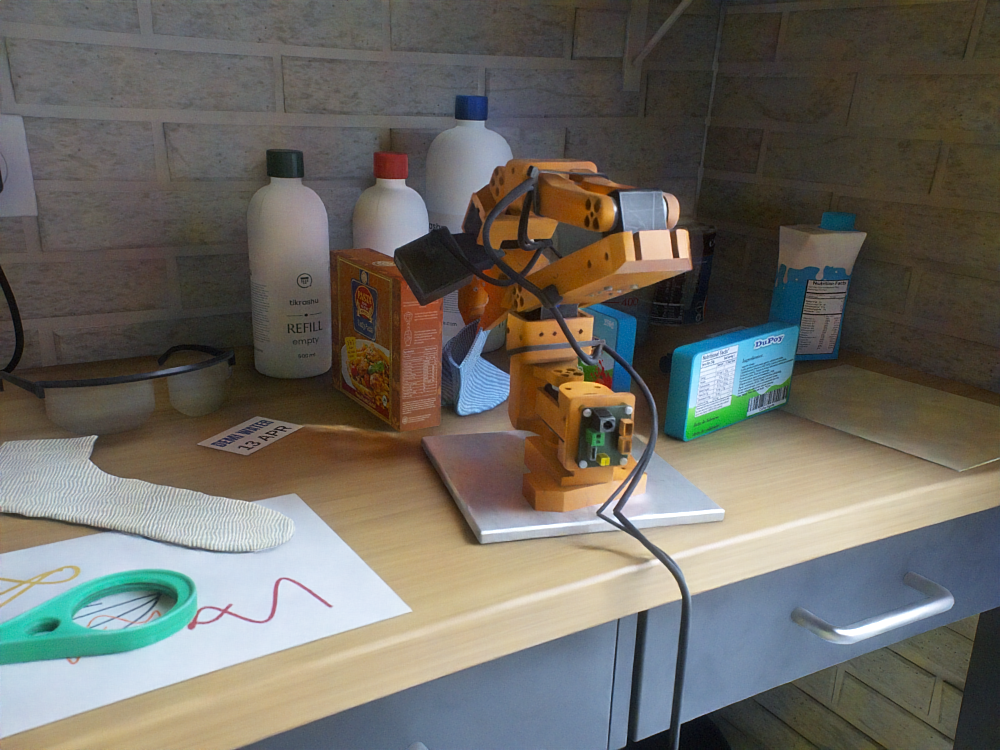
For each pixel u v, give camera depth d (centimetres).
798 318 98.2
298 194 83.7
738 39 115.5
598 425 58.6
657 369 95.3
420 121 101.4
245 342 98.6
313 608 51.6
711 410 78.0
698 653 67.2
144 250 91.2
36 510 61.0
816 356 100.0
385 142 100.1
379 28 95.8
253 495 64.6
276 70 92.3
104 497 62.9
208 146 90.8
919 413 85.3
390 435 75.8
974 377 97.2
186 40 87.7
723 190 120.3
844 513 66.3
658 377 92.8
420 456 71.9
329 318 89.0
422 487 66.7
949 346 98.8
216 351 83.6
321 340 88.2
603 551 58.9
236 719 45.8
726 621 67.7
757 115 114.6
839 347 109.4
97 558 56.2
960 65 94.9
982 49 92.6
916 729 109.9
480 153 91.1
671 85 116.4
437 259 67.3
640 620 63.7
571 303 64.7
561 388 63.0
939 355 99.8
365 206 86.5
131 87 86.2
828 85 106.3
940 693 107.0
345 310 81.6
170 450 71.5
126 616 50.6
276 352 87.0
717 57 120.1
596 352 65.0
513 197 60.4
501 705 58.6
